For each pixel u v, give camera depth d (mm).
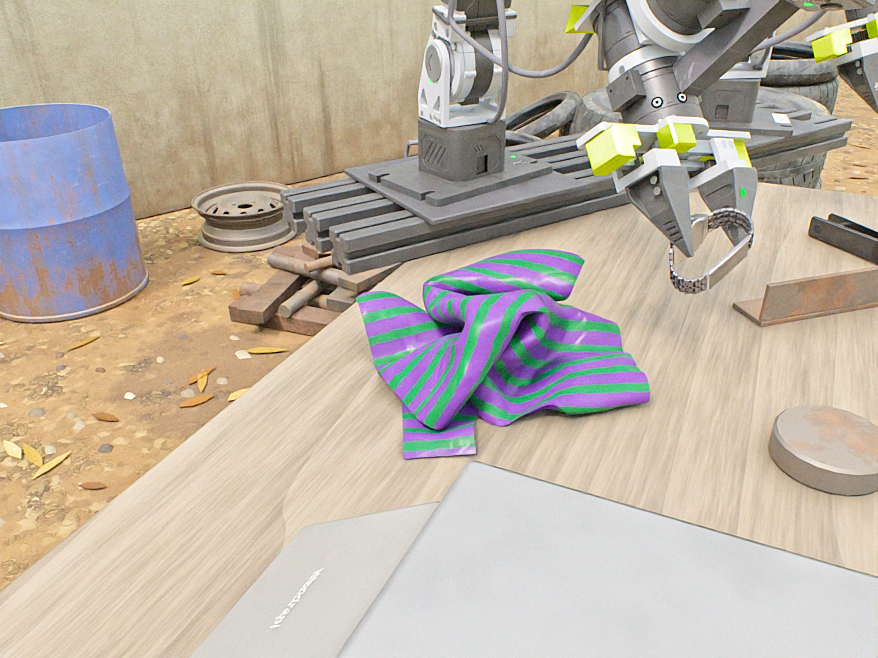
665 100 517
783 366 579
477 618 249
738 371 574
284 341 2019
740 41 486
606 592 258
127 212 2198
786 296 625
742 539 279
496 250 784
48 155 1924
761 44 559
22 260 2020
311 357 598
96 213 2062
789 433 473
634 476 468
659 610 251
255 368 1900
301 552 349
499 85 784
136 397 1789
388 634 243
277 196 2756
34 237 1995
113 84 2595
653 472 471
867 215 865
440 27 744
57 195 1974
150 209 2846
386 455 488
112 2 2496
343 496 454
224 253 2550
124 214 2177
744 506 443
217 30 2749
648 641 240
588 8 559
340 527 353
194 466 480
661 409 531
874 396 543
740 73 1004
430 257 770
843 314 653
